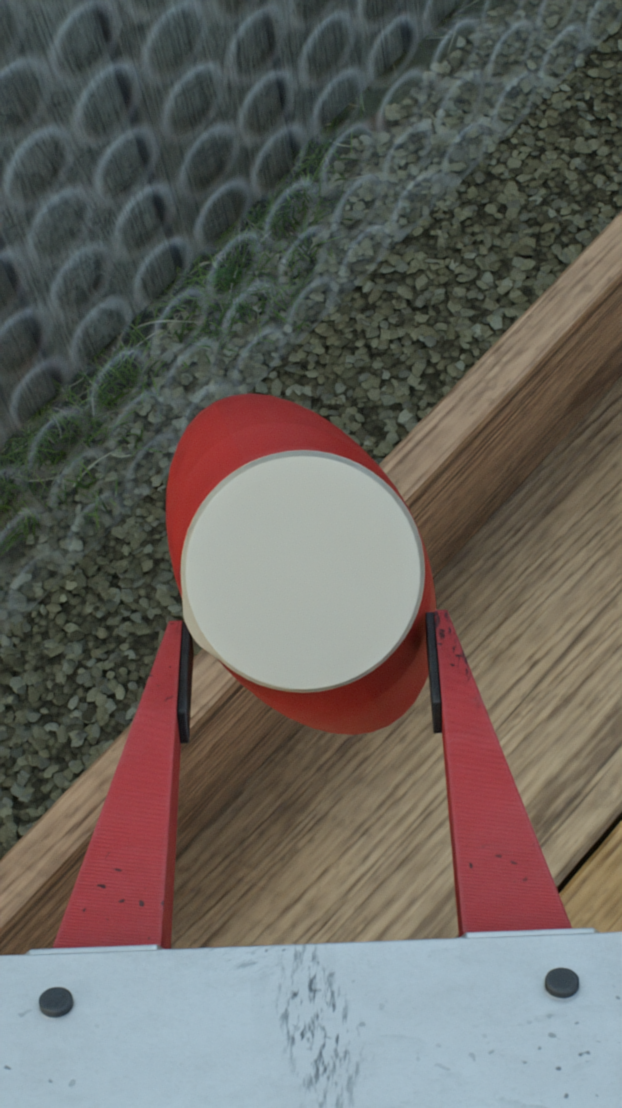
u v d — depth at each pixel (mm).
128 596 1812
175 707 491
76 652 1794
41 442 1893
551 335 757
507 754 761
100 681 1777
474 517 791
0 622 1815
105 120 1695
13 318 1751
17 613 1823
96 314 1838
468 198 1961
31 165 1655
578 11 2050
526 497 808
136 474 1873
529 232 1934
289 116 1899
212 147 1831
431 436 743
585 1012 388
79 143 1686
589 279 766
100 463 1882
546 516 803
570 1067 379
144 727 486
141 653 1792
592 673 772
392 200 1971
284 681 482
